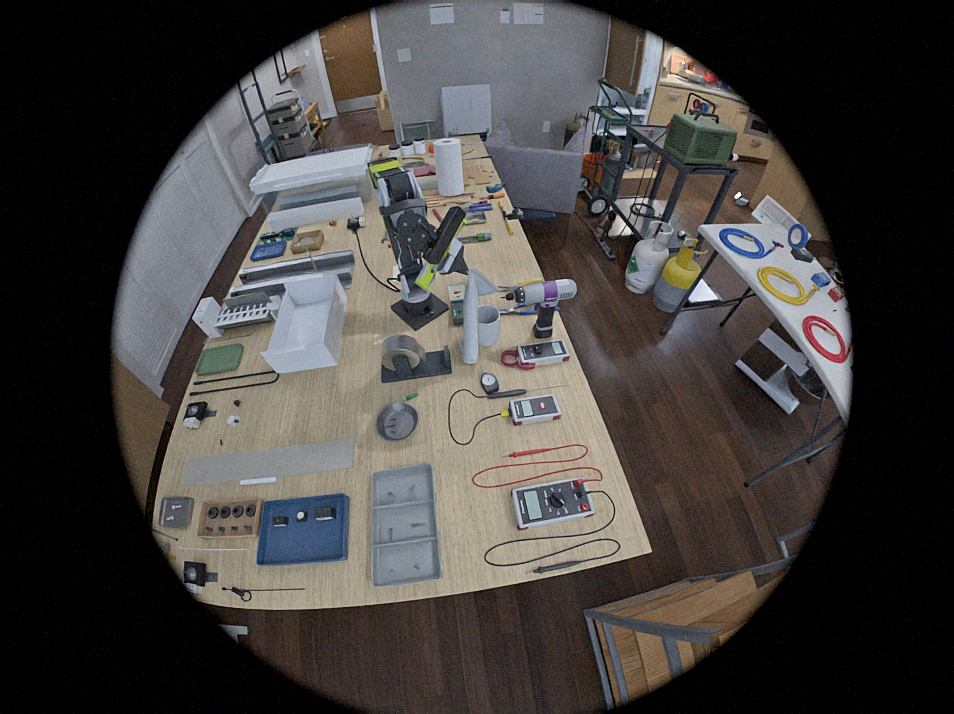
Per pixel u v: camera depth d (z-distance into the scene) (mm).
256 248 1331
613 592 1217
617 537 654
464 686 1040
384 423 820
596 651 1075
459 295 1104
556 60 2761
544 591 1236
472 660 1096
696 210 2951
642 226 2409
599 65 2819
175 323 2090
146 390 1463
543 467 752
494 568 630
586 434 797
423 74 2729
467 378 906
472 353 871
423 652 1114
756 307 2148
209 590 585
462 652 1114
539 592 1234
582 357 1926
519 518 653
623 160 2359
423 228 594
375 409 856
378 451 786
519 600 1220
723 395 1737
